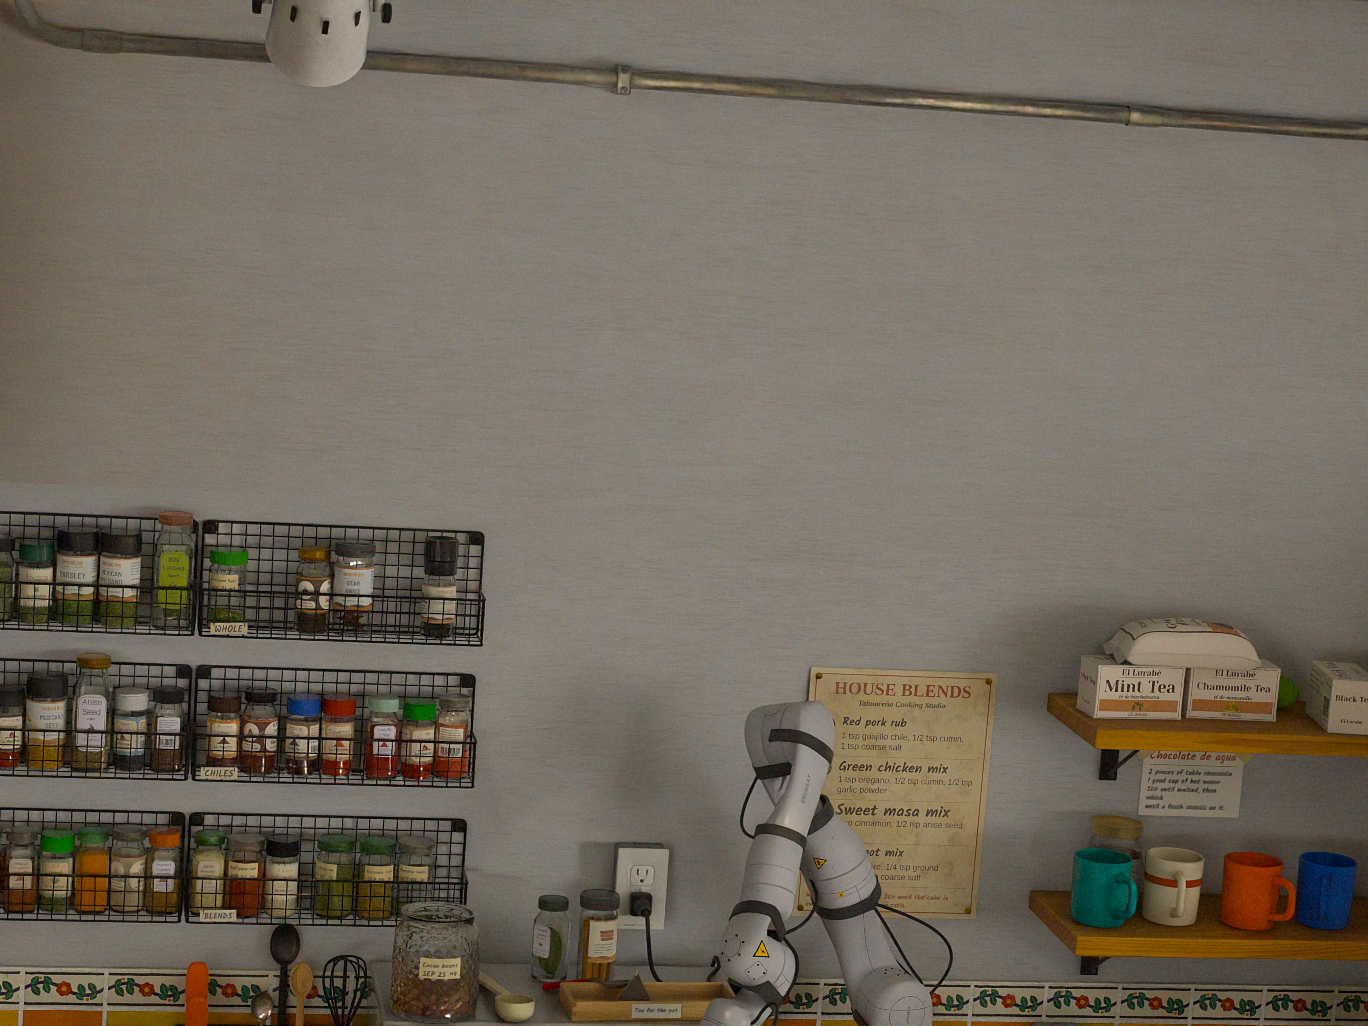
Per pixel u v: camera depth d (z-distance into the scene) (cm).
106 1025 391.4
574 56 381.7
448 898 389.7
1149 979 417.7
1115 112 391.4
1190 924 399.3
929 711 404.8
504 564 391.3
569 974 393.4
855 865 384.7
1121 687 392.5
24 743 384.1
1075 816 411.6
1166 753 412.2
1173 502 406.3
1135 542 406.3
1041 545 404.0
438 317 384.2
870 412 396.6
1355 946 397.7
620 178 385.4
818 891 386.1
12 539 374.6
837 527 398.5
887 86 389.5
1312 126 396.5
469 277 384.1
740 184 388.3
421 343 384.4
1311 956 396.8
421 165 380.6
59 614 374.4
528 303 386.0
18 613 373.5
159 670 385.6
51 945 389.2
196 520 383.2
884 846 406.9
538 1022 371.1
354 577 380.9
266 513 384.6
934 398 397.8
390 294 382.7
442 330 384.6
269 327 380.6
